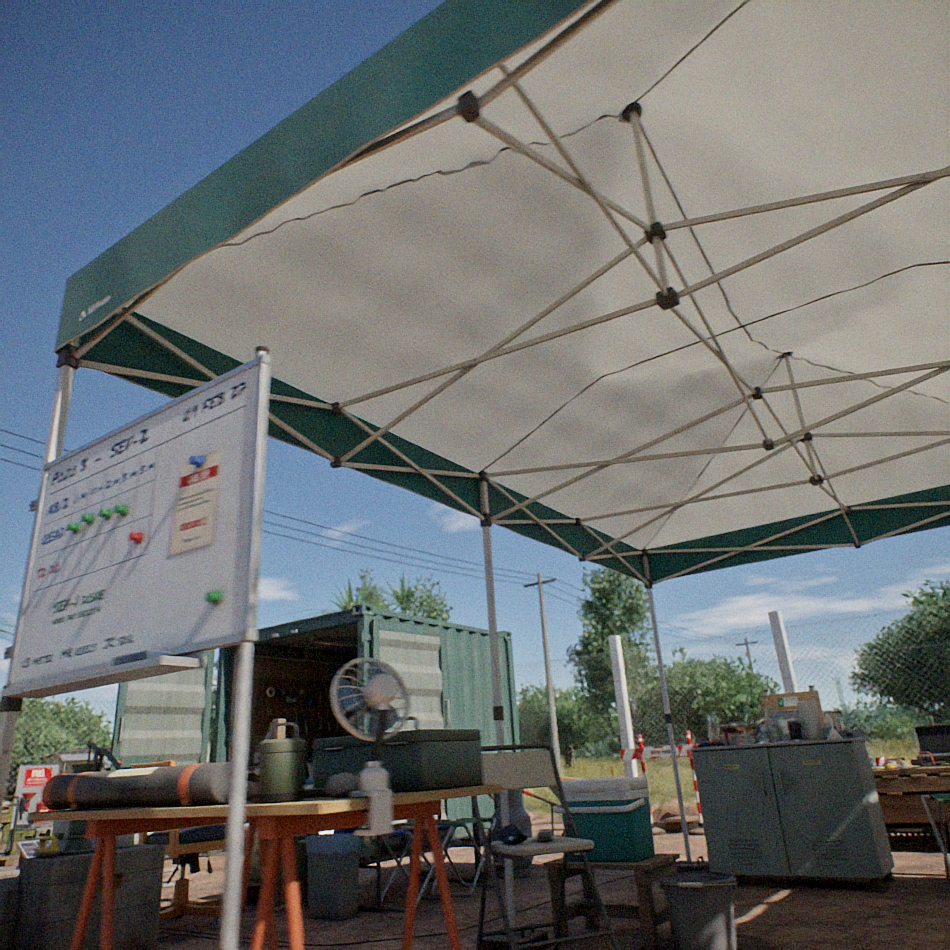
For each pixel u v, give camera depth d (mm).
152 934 3303
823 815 4167
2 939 3041
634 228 3033
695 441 4757
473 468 4008
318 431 3087
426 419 3518
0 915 3056
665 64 2377
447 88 1463
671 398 4252
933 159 2445
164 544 1592
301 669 10053
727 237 2994
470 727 8930
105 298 2095
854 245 2973
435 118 1486
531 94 2145
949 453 4563
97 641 1640
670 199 2917
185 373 2598
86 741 36496
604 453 4383
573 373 3699
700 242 3036
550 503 4646
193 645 1432
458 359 3268
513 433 3865
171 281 2440
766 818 4326
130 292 2021
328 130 1668
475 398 3520
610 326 3454
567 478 4450
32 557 1925
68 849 3239
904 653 36467
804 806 4232
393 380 3213
